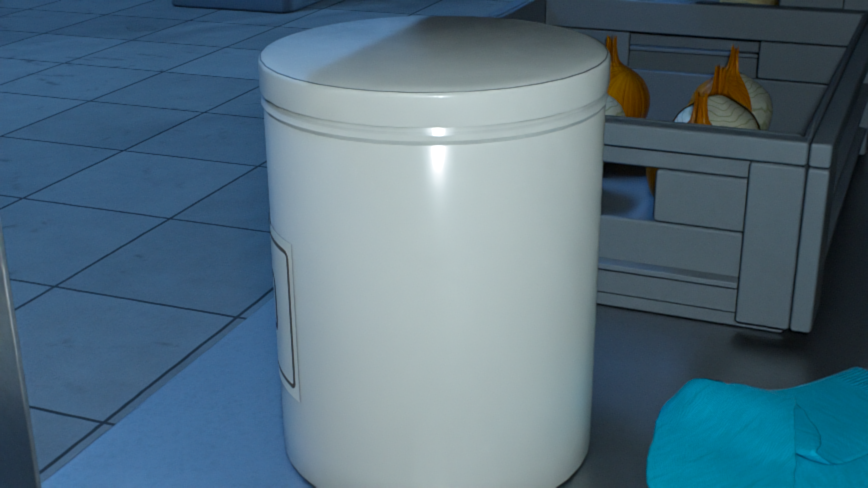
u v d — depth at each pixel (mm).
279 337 542
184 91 1843
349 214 474
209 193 1390
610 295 719
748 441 566
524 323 493
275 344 681
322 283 495
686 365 650
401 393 496
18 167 1492
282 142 490
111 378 964
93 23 2367
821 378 634
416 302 480
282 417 603
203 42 2183
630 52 1095
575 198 491
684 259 687
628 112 968
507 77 461
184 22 2364
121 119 1697
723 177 663
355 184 468
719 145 644
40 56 2090
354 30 550
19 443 497
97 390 945
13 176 1459
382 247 474
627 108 966
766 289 661
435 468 508
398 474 511
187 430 592
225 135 1614
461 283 477
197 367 655
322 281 494
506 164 463
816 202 633
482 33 541
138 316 1074
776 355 660
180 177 1447
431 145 455
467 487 513
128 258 1204
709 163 662
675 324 698
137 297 1114
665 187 677
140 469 559
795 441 559
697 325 697
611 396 619
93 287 1137
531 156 467
